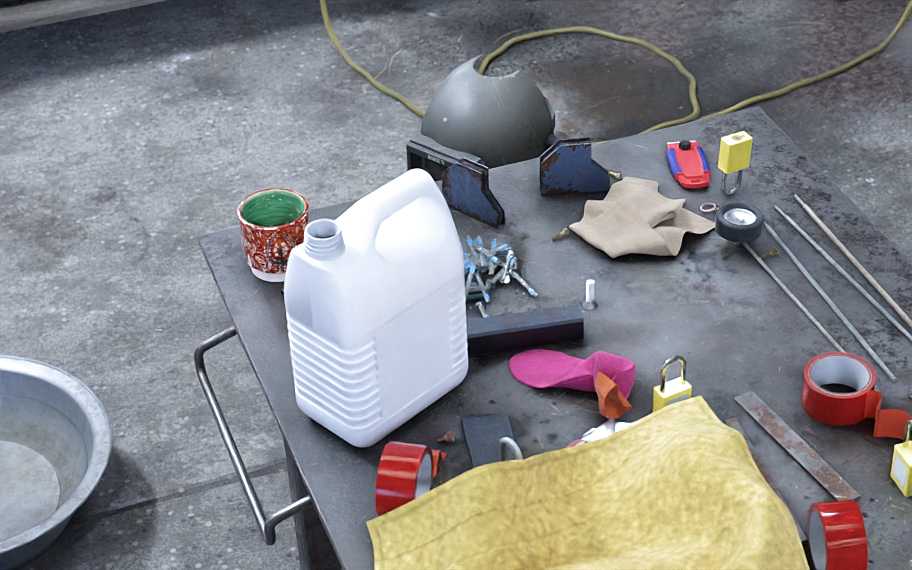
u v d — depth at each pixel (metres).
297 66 4.147
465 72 2.703
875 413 1.965
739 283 2.180
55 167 3.749
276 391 1.977
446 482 1.750
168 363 3.213
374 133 3.910
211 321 3.325
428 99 4.039
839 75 4.181
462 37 4.287
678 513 1.778
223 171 3.762
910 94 4.116
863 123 4.005
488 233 2.254
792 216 2.306
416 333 1.889
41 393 2.949
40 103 3.969
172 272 3.451
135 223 3.586
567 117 3.992
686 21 4.384
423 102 4.027
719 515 1.745
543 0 4.458
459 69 2.728
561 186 2.327
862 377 1.995
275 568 2.787
